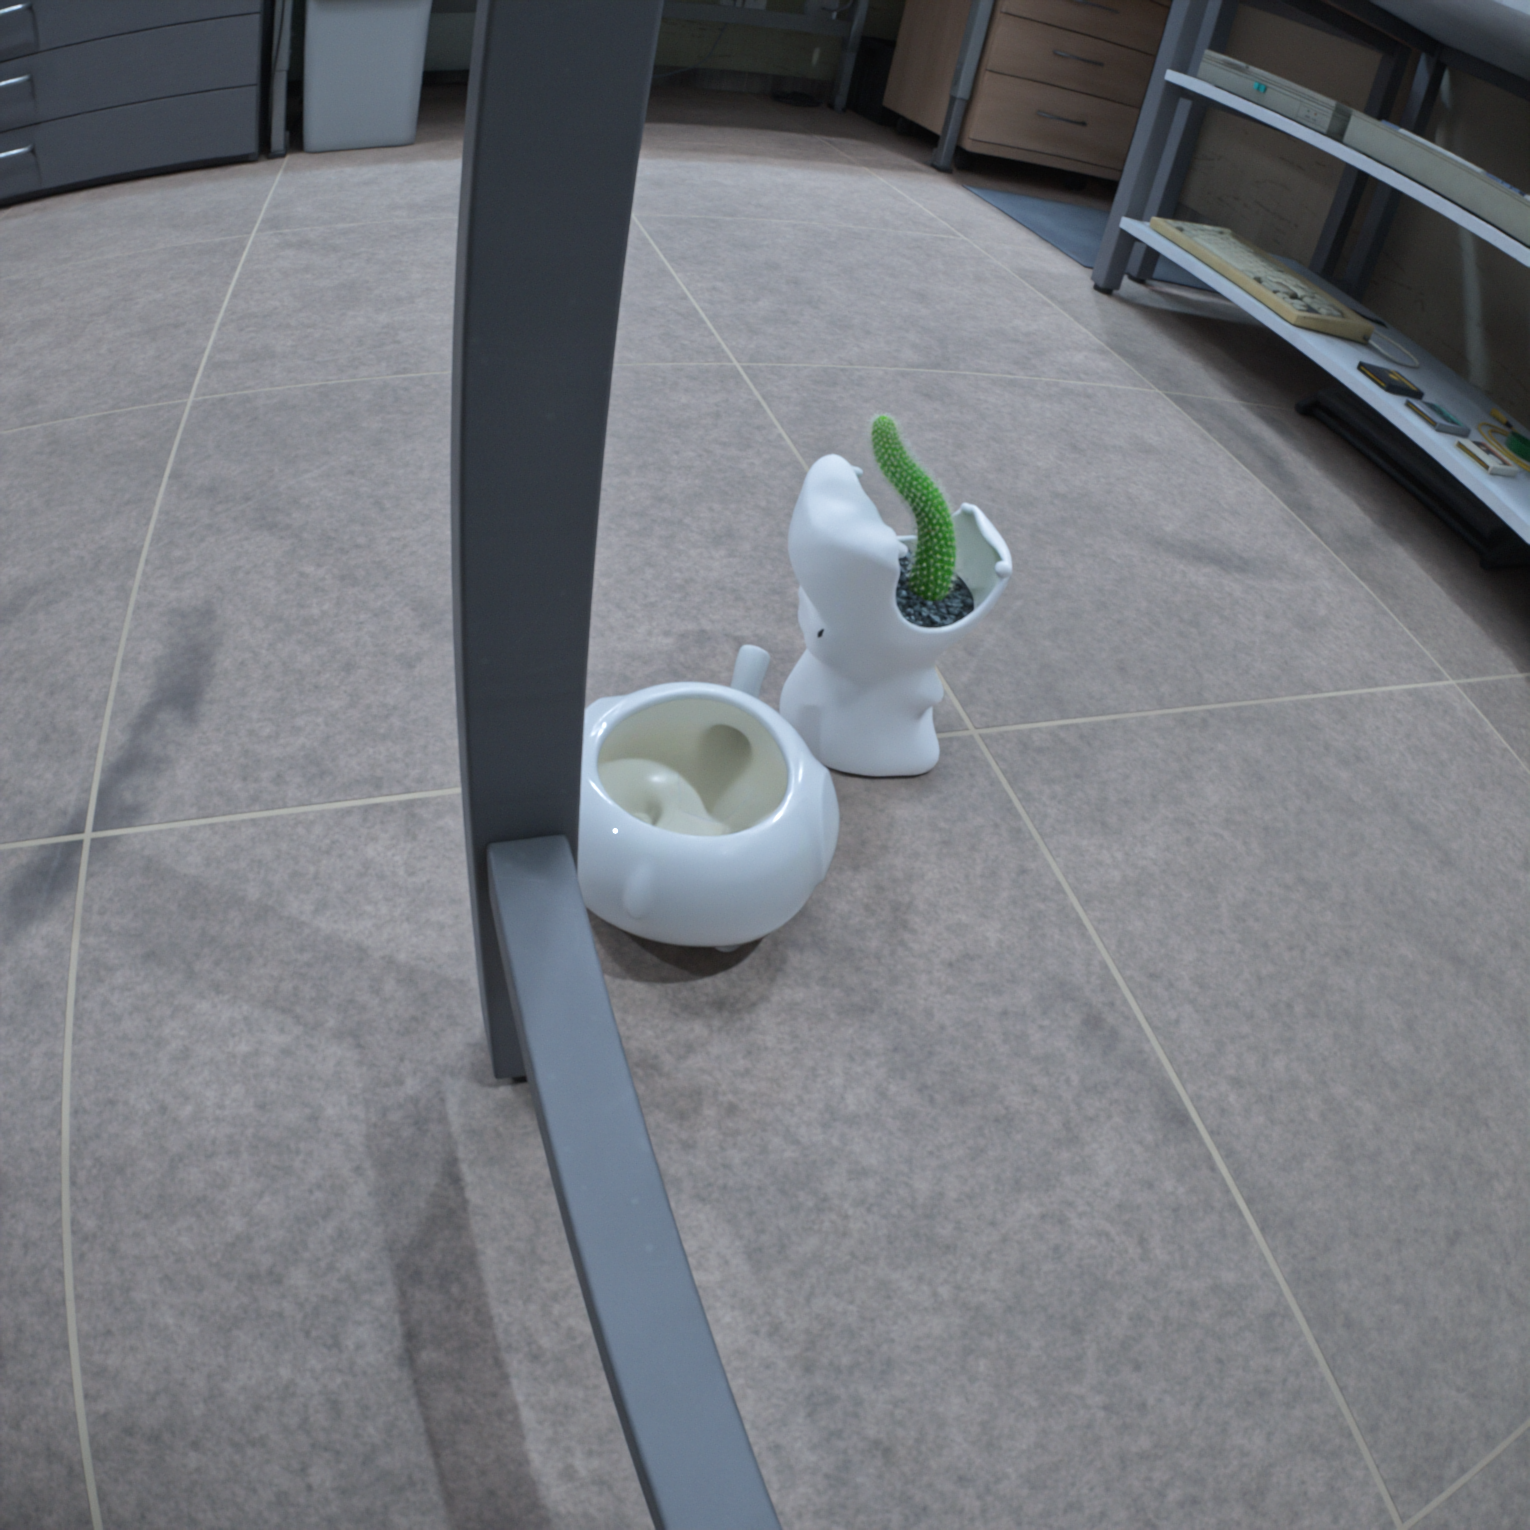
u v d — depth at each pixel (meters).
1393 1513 0.391
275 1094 0.473
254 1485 0.336
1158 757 0.778
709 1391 0.253
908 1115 0.537
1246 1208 0.522
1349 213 1.733
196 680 0.658
